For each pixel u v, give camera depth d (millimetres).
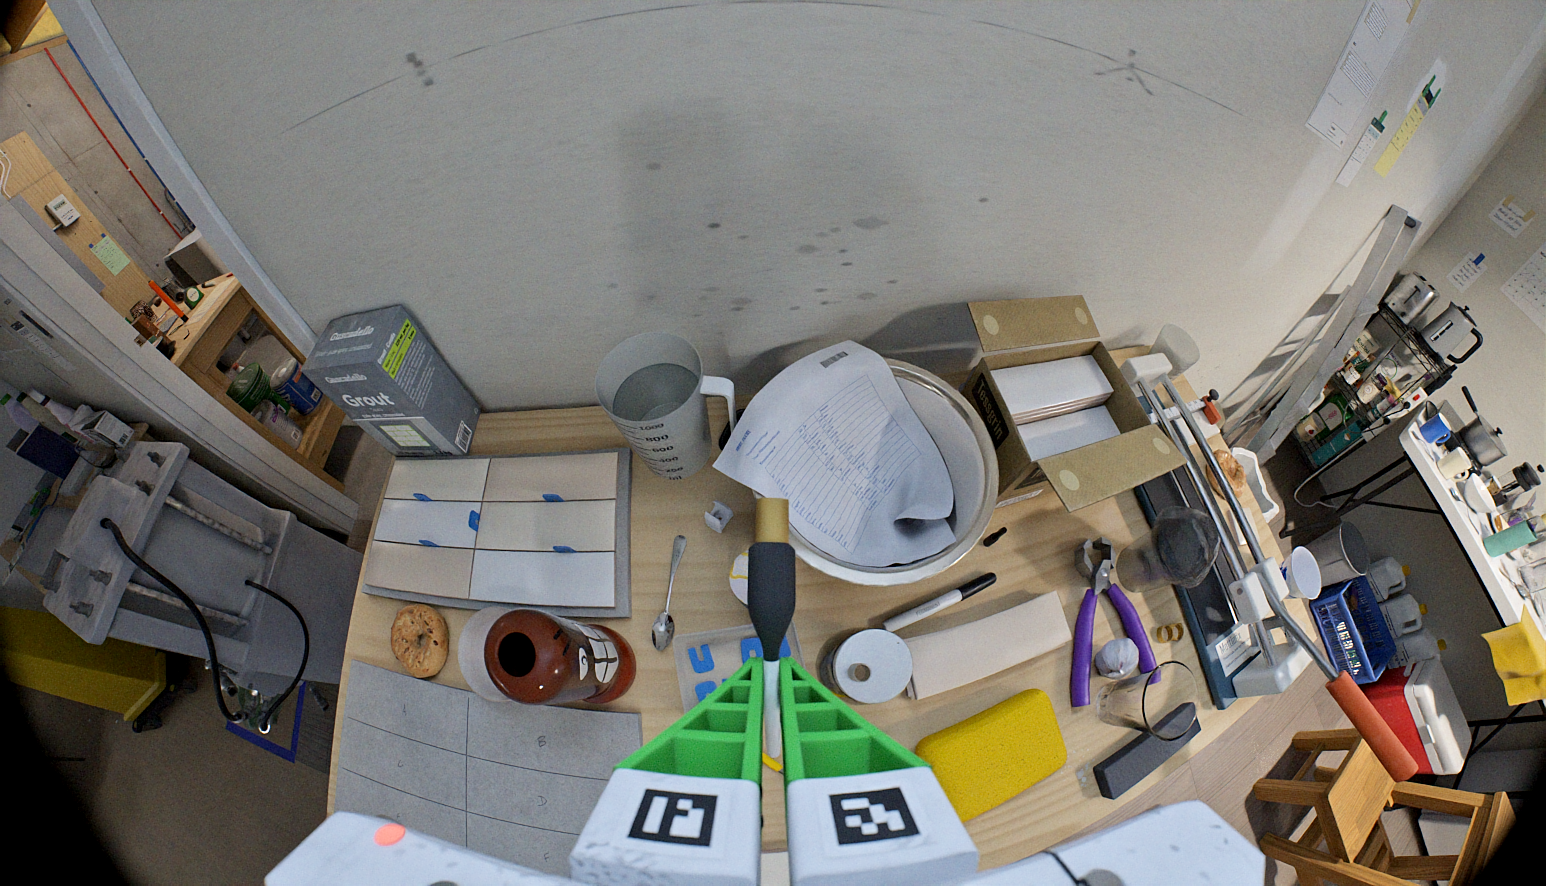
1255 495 927
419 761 217
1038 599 371
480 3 201
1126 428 430
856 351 474
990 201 415
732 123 325
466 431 487
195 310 585
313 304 342
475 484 436
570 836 208
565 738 275
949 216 426
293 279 307
